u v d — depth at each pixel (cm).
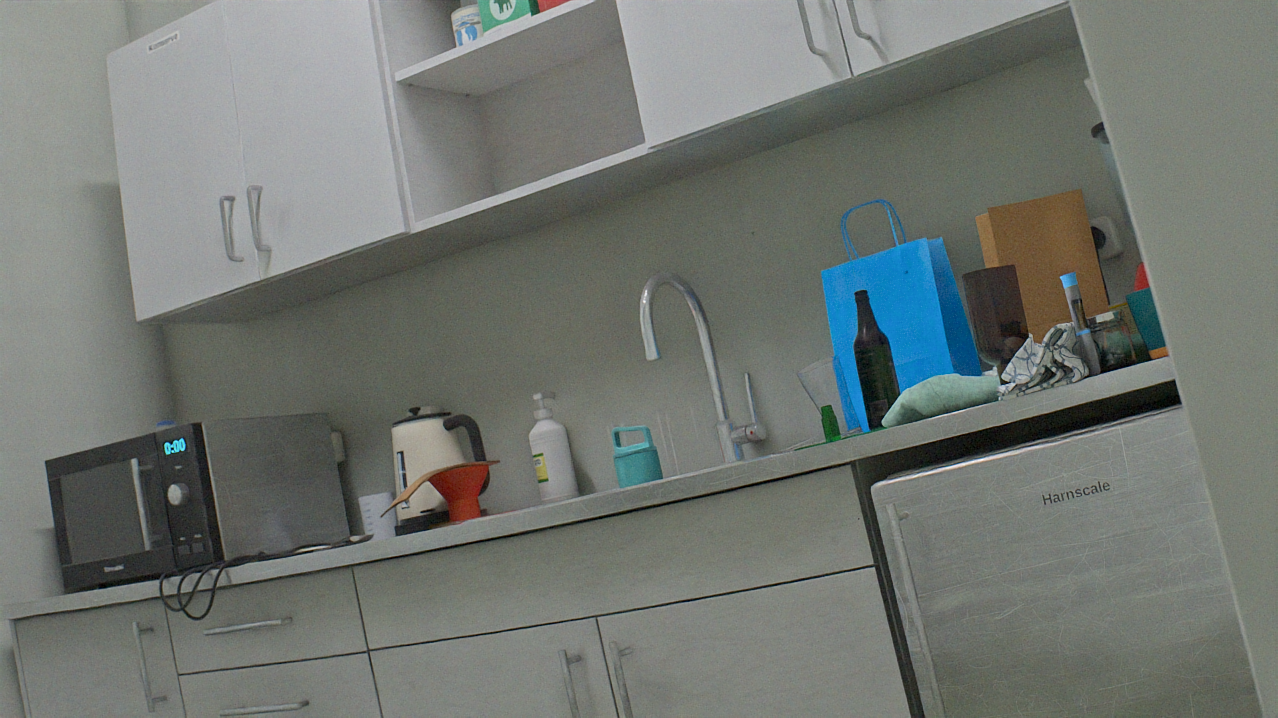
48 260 324.9
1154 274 99.6
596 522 218.9
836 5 247.9
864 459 206.8
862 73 244.0
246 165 302.0
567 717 215.7
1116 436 180.8
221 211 297.7
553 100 305.5
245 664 245.5
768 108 251.9
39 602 266.6
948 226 264.8
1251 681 168.2
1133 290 224.4
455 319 309.0
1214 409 96.3
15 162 325.6
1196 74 100.6
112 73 326.0
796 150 280.4
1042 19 236.3
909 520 190.7
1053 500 182.9
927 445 227.2
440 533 226.3
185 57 315.5
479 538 222.9
